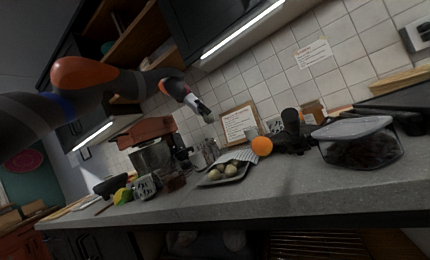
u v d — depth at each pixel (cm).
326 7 67.2
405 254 33.6
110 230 64.0
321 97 73.6
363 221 24.2
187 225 42.5
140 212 48.4
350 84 68.1
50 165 253.3
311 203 25.3
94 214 65.4
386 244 36.8
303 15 71.3
